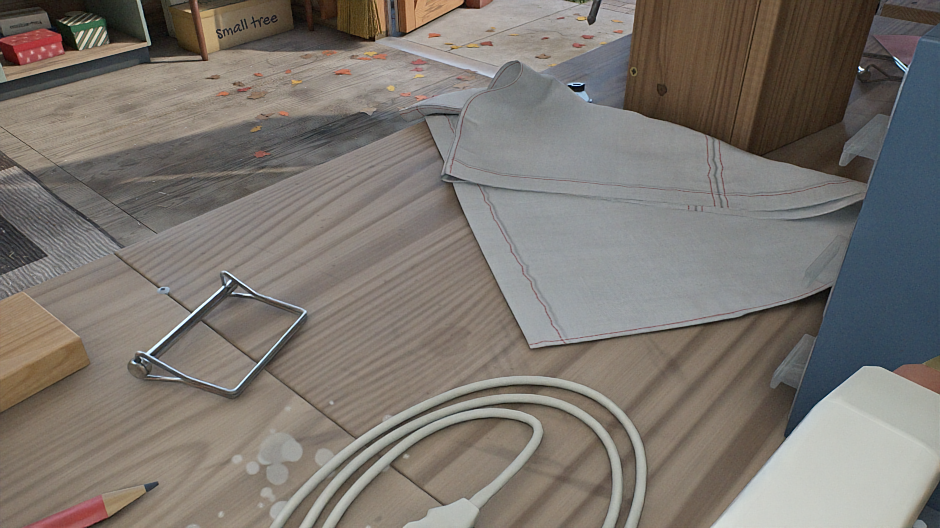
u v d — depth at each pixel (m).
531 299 0.423
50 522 0.293
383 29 3.775
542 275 0.443
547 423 0.346
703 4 0.552
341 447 0.334
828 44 0.566
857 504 0.159
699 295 0.426
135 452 0.332
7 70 3.103
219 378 0.373
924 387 0.201
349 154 0.589
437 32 3.889
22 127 2.874
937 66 0.234
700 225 0.491
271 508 0.307
